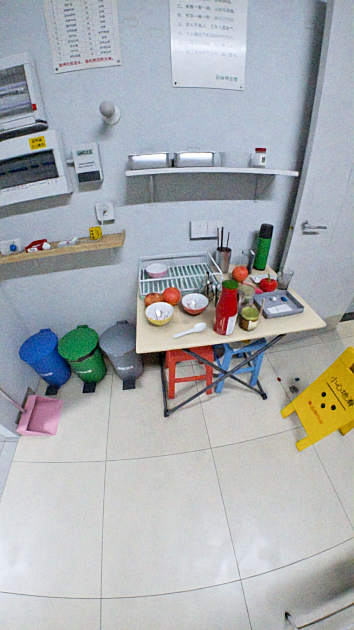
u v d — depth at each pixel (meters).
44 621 0.444
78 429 1.135
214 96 0.702
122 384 1.395
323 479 0.844
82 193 0.891
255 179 0.944
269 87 0.684
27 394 1.231
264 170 0.763
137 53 0.575
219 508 0.807
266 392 1.293
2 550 0.618
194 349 1.069
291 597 0.501
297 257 1.103
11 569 0.567
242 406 1.230
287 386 1.313
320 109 0.639
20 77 0.550
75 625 0.449
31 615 0.452
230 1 0.473
